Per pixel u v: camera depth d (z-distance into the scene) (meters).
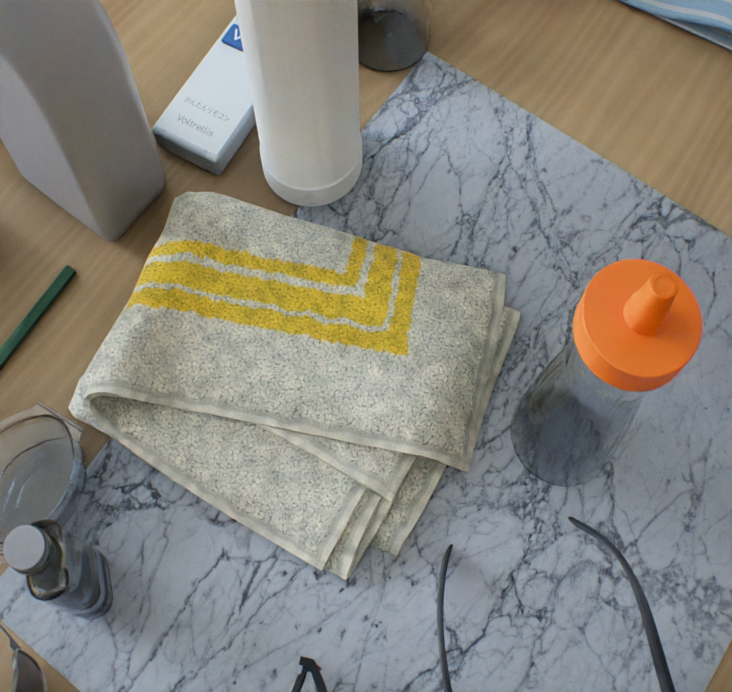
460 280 0.573
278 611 0.520
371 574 0.528
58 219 0.613
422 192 0.623
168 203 0.618
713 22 0.662
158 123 0.617
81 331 0.583
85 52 0.469
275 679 0.506
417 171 0.629
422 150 0.635
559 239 0.611
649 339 0.397
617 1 0.691
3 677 0.504
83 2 0.458
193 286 0.555
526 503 0.545
